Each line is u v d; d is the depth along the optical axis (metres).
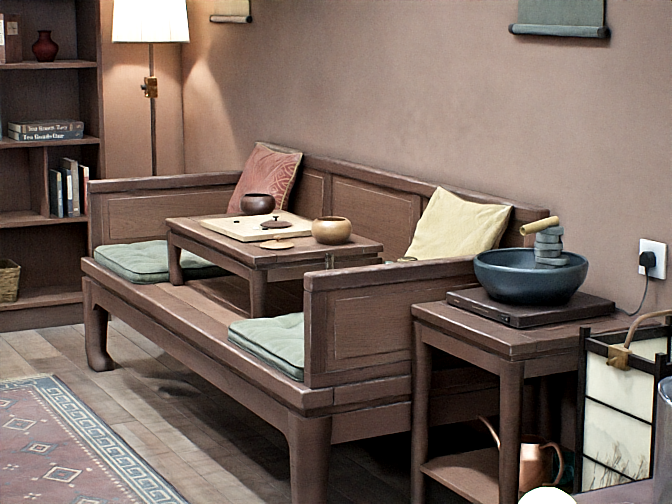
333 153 4.582
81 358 5.008
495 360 2.943
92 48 5.394
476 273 3.151
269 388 3.326
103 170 5.450
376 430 3.288
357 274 3.176
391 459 3.911
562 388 3.496
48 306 5.458
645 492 1.415
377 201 4.203
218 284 4.349
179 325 3.895
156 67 5.797
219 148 5.533
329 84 4.561
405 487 3.686
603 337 2.888
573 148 3.358
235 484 3.708
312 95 4.689
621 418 2.784
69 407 4.389
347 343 3.210
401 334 3.281
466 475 3.231
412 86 4.055
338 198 4.449
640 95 3.108
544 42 3.427
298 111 4.806
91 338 4.803
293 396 3.197
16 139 5.356
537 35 3.452
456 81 3.826
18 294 5.563
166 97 5.844
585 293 3.218
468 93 3.775
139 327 4.283
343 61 4.451
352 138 4.444
